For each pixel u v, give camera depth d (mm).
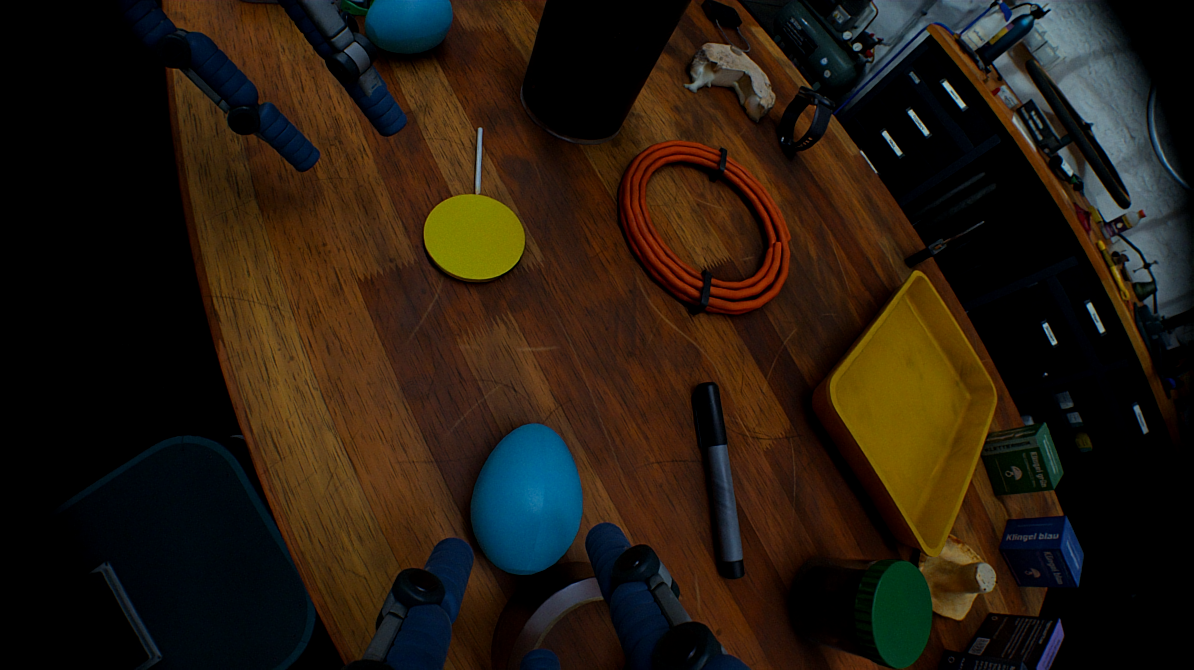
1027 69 1207
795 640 272
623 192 348
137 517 530
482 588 220
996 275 1683
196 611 519
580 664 222
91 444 695
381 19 288
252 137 261
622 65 295
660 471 284
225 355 212
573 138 360
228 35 280
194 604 522
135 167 918
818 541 309
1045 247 1551
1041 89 1132
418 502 225
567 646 224
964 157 1426
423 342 259
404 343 254
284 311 233
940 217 1562
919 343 451
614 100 328
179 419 793
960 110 1373
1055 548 336
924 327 465
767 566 286
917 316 466
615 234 344
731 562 263
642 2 248
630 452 282
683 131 429
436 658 89
